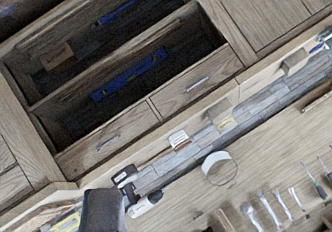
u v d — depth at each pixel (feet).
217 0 8.593
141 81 10.482
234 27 8.526
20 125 7.811
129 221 10.120
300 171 9.930
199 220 10.007
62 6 8.832
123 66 9.678
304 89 10.192
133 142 8.509
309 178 9.903
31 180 7.538
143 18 10.611
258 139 10.055
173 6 10.572
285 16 8.484
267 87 10.255
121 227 0.619
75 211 9.815
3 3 8.765
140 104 8.551
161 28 9.022
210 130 10.274
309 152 9.948
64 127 10.535
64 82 10.625
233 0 8.584
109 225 0.603
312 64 10.228
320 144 9.944
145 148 8.515
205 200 10.033
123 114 8.596
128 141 8.511
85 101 10.216
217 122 9.238
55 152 9.328
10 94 8.541
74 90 9.079
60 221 9.806
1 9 8.901
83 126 10.497
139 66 9.996
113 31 10.638
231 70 8.474
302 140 9.981
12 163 7.598
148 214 10.102
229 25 8.537
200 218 10.009
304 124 10.006
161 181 10.268
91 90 9.837
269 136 10.042
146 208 8.987
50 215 8.501
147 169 10.306
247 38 8.504
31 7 9.410
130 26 10.613
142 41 9.024
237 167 10.040
